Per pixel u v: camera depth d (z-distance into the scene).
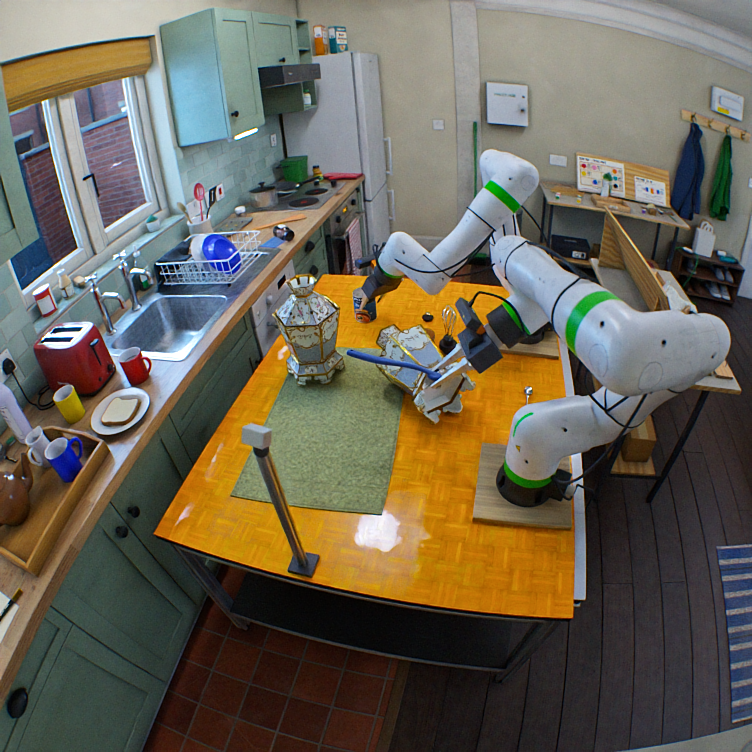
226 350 1.625
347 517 1.090
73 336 1.199
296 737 1.197
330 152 2.985
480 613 0.871
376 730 1.210
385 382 1.468
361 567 0.979
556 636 1.406
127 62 1.398
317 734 1.205
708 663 1.114
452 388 1.342
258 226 2.281
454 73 2.875
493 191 1.216
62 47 1.000
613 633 1.357
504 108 2.866
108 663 0.960
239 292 1.681
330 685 1.360
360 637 1.300
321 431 1.321
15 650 0.612
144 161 1.844
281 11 2.488
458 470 1.174
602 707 1.130
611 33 2.229
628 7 1.995
